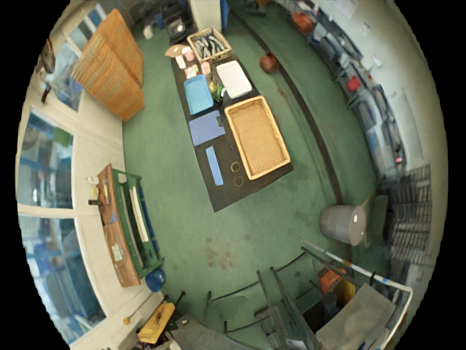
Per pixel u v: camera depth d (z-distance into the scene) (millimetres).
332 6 1241
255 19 2568
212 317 1662
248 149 1142
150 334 690
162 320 953
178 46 1357
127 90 1596
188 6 1580
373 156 1810
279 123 2087
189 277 1772
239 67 1202
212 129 1172
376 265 1626
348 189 1927
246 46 2358
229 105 1207
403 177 1175
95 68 833
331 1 1142
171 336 1206
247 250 1833
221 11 1755
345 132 2082
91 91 1038
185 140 2058
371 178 1946
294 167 1989
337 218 1418
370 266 1648
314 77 2256
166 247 1835
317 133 2146
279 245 1834
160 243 1843
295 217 1887
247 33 2442
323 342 362
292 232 1857
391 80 888
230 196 1097
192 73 1271
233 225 1884
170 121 2111
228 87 1202
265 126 1173
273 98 2154
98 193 1115
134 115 2157
